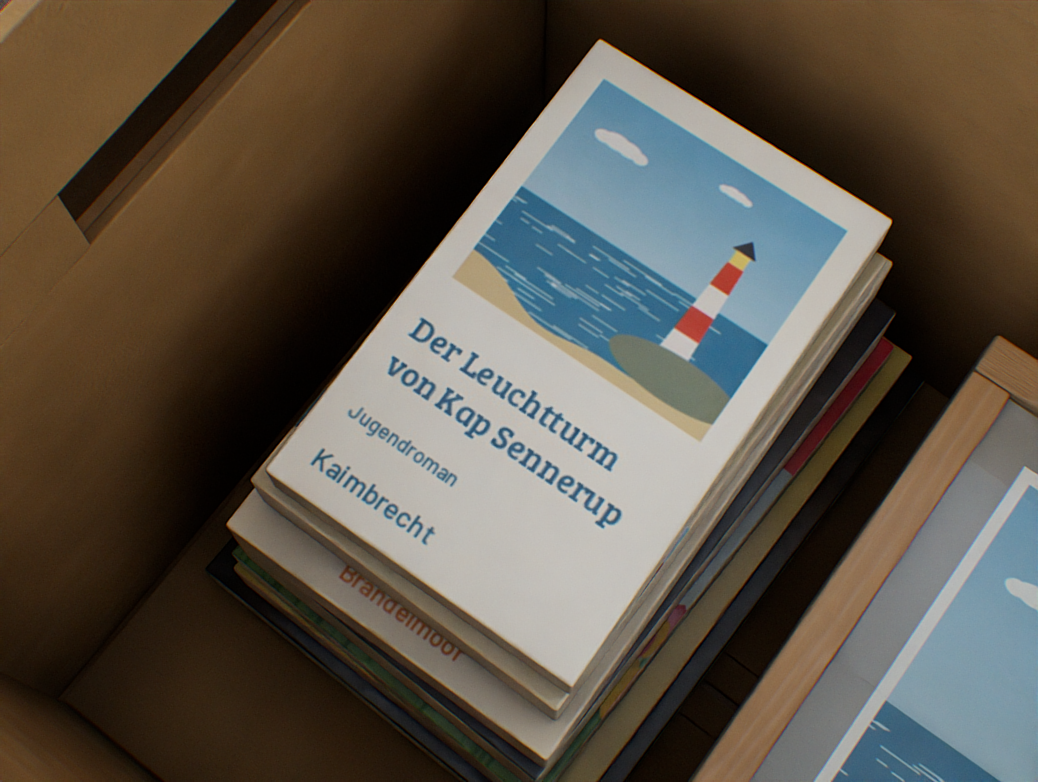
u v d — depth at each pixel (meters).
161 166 0.485
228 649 0.700
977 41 0.512
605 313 0.532
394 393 0.524
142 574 0.693
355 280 0.694
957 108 0.548
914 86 0.554
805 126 0.624
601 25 0.664
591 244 0.540
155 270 0.523
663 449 0.518
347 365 0.527
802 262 0.538
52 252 0.459
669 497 0.514
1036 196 0.560
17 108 0.401
